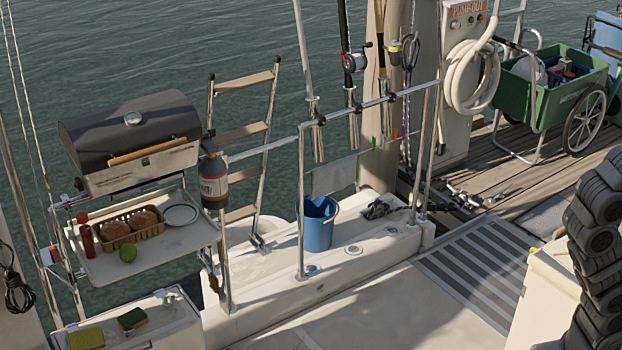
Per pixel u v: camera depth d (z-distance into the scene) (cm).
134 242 198.8
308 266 283.5
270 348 259.8
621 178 116.1
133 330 206.9
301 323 272.9
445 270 302.9
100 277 184.9
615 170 118.2
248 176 262.2
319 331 268.8
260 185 273.0
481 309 279.0
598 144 410.7
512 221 336.9
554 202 351.6
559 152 402.5
